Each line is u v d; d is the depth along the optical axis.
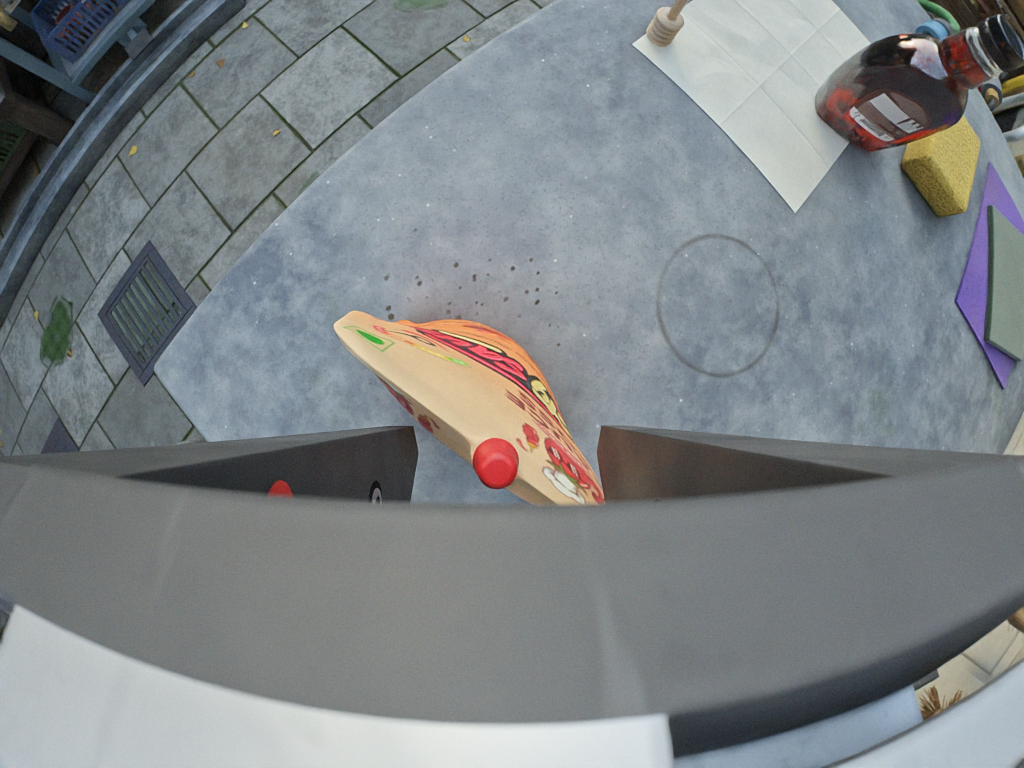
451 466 0.293
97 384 1.086
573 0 0.265
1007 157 0.305
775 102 0.282
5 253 0.947
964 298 0.309
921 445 0.322
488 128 0.273
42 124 0.799
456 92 0.269
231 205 1.075
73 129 0.908
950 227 0.305
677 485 0.060
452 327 0.201
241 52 1.022
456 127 0.271
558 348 0.290
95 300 1.060
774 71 0.279
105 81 0.973
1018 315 0.309
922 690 0.258
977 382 0.323
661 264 0.289
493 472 0.086
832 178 0.292
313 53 1.044
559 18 0.267
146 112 1.012
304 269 0.274
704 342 0.296
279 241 0.270
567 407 0.294
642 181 0.283
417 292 0.280
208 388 0.276
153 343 1.088
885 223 0.299
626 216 0.285
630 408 0.297
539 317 0.287
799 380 0.305
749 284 0.295
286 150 1.072
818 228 0.295
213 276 1.091
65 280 1.041
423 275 0.280
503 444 0.092
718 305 0.295
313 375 0.281
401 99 1.080
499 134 0.274
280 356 0.278
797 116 0.284
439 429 0.106
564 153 0.278
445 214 0.277
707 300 0.294
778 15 0.274
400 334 0.125
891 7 0.278
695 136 0.282
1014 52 0.105
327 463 0.058
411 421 0.288
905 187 0.297
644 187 0.283
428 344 0.127
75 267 1.041
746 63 0.277
